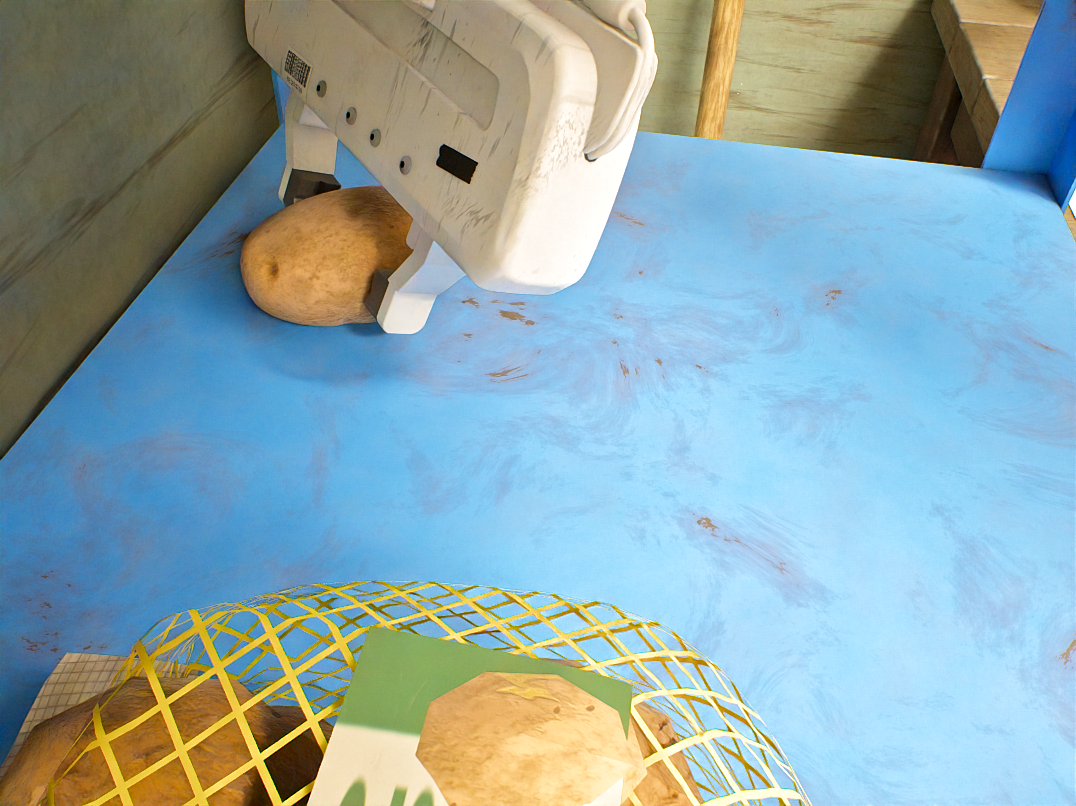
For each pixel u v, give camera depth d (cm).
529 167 26.2
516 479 31.5
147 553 28.8
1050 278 41.5
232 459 31.8
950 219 44.9
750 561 29.3
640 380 35.5
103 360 35.3
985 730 25.3
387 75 31.2
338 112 33.4
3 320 33.5
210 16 44.9
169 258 40.4
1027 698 26.1
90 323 38.7
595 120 26.2
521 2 27.3
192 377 34.8
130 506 30.1
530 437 33.0
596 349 36.8
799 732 25.1
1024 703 26.0
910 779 24.3
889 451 33.1
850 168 48.3
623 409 34.3
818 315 38.9
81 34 35.6
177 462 31.6
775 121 120.4
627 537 29.9
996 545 30.1
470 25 27.9
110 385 34.3
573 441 33.0
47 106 34.2
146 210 41.7
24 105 33.0
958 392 35.6
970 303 39.9
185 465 31.5
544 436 33.1
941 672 26.6
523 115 26.3
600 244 42.3
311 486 31.0
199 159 45.7
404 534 29.7
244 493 30.7
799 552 29.6
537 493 31.1
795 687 26.1
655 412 34.2
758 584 28.7
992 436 33.9
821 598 28.4
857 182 47.3
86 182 37.1
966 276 41.4
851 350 37.3
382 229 34.7
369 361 35.8
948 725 25.4
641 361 36.3
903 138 119.1
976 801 23.9
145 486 30.8
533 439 33.0
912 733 25.2
